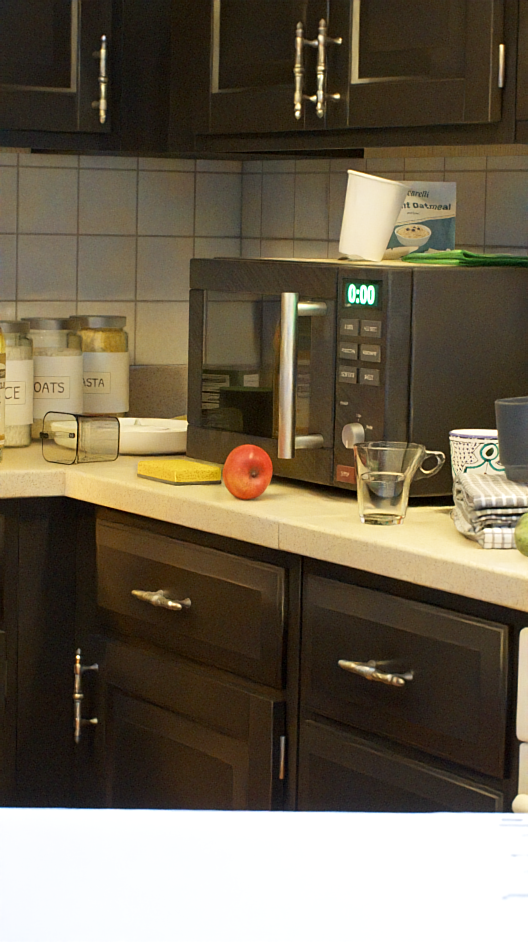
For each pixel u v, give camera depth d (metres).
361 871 1.687
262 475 3.064
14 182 4.017
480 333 3.053
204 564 3.103
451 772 2.657
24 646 3.446
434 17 3.132
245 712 3.015
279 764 2.970
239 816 1.836
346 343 3.063
